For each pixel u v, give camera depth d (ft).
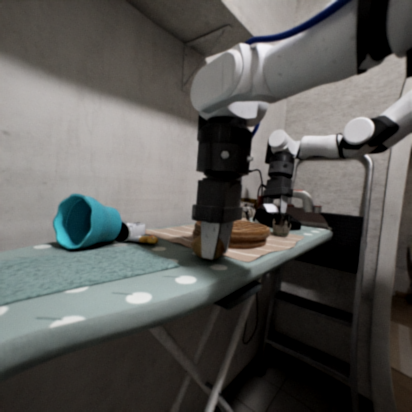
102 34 1.916
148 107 2.302
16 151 1.574
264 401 3.962
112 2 1.965
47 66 1.665
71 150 1.822
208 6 2.013
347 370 3.731
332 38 0.806
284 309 4.824
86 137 1.896
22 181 1.611
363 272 3.985
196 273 1.192
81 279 1.032
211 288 1.070
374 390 3.970
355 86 3.969
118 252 1.441
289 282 4.743
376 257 3.871
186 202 2.818
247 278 1.310
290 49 0.927
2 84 1.520
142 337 2.520
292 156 2.957
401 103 2.215
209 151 1.237
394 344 5.776
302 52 0.892
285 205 2.867
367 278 3.954
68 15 1.750
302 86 0.986
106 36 1.940
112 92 2.020
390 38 0.759
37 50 1.628
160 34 2.323
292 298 4.328
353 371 3.642
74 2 1.779
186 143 2.727
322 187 4.323
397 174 3.637
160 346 2.730
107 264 1.232
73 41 1.771
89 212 1.666
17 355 0.671
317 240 2.299
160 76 2.372
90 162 1.939
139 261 1.302
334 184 4.205
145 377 2.604
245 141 1.254
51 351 0.709
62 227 1.549
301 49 0.893
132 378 2.472
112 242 1.695
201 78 1.224
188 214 2.864
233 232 1.656
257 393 4.094
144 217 2.386
